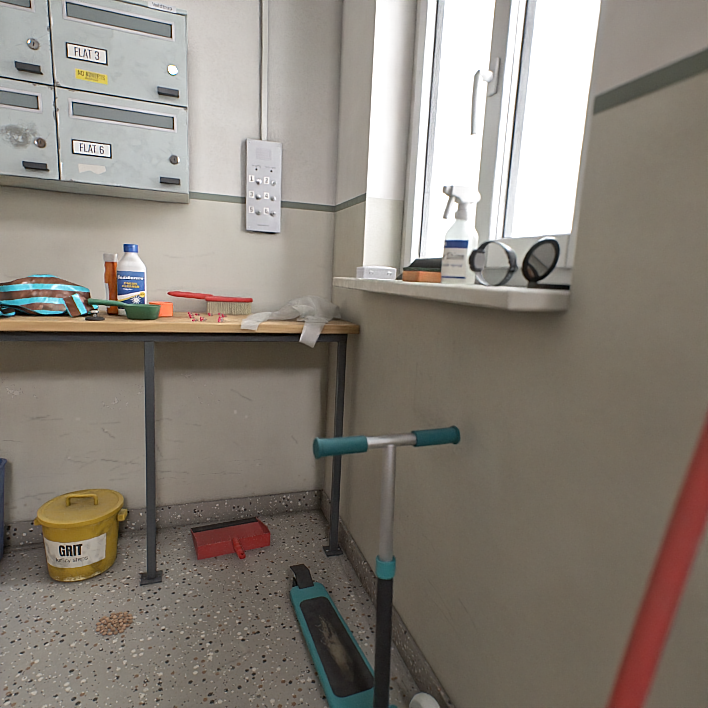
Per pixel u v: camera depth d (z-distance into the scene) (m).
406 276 1.078
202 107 1.644
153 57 1.360
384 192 1.529
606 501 0.653
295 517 1.931
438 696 1.072
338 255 1.798
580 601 0.699
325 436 1.978
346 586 1.524
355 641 1.204
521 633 0.822
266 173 1.721
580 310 0.692
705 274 0.529
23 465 1.648
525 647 0.813
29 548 1.659
